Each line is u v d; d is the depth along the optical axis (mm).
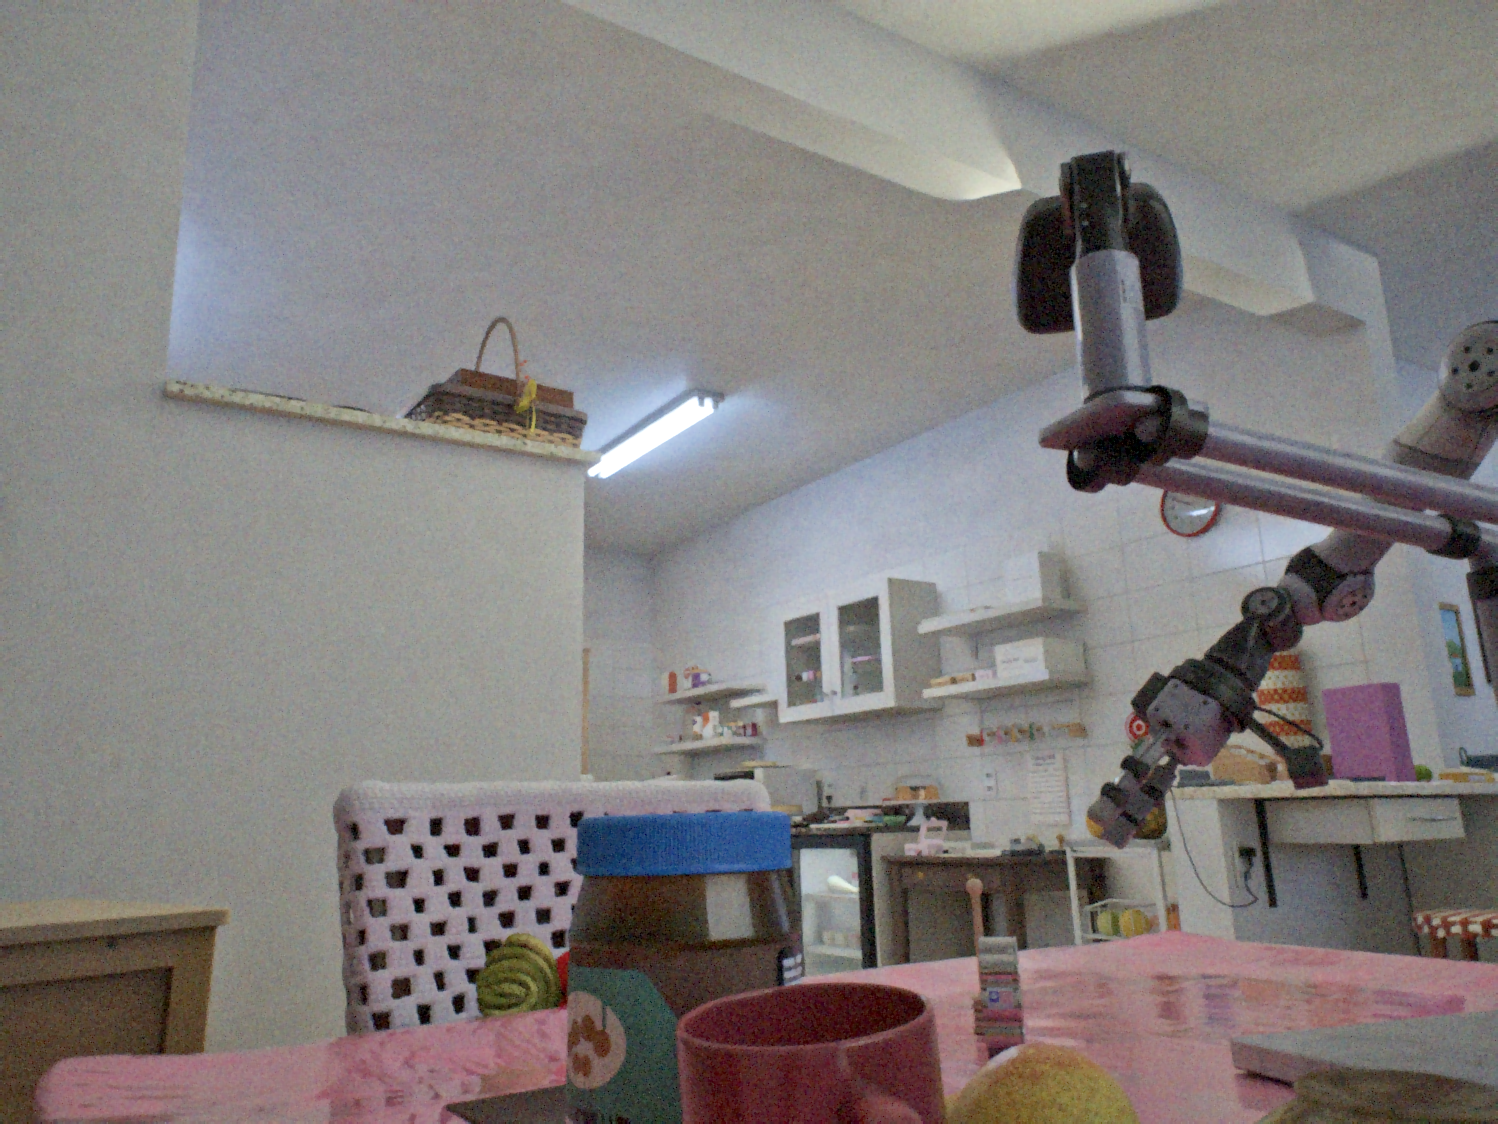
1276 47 2924
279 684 1686
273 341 4456
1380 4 2789
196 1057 768
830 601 5706
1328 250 3821
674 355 4682
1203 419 513
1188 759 877
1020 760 4928
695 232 3718
